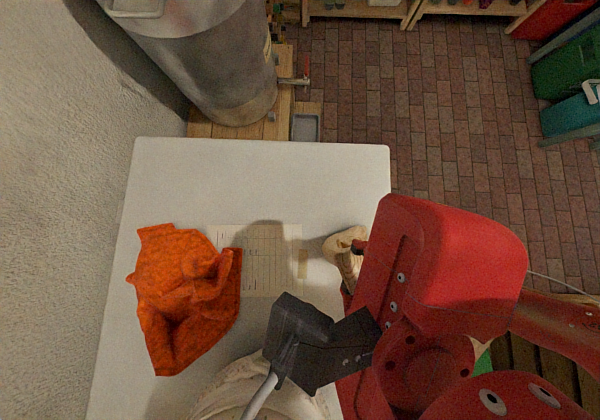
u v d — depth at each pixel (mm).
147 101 466
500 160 1234
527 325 276
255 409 54
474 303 74
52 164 295
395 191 1205
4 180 250
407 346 85
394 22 1389
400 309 97
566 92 1214
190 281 270
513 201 1194
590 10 1153
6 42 245
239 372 203
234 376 203
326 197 332
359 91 1308
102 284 376
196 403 204
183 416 284
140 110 448
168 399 287
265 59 447
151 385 290
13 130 254
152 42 315
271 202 331
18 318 265
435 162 1232
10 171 254
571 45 1119
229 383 202
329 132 1264
